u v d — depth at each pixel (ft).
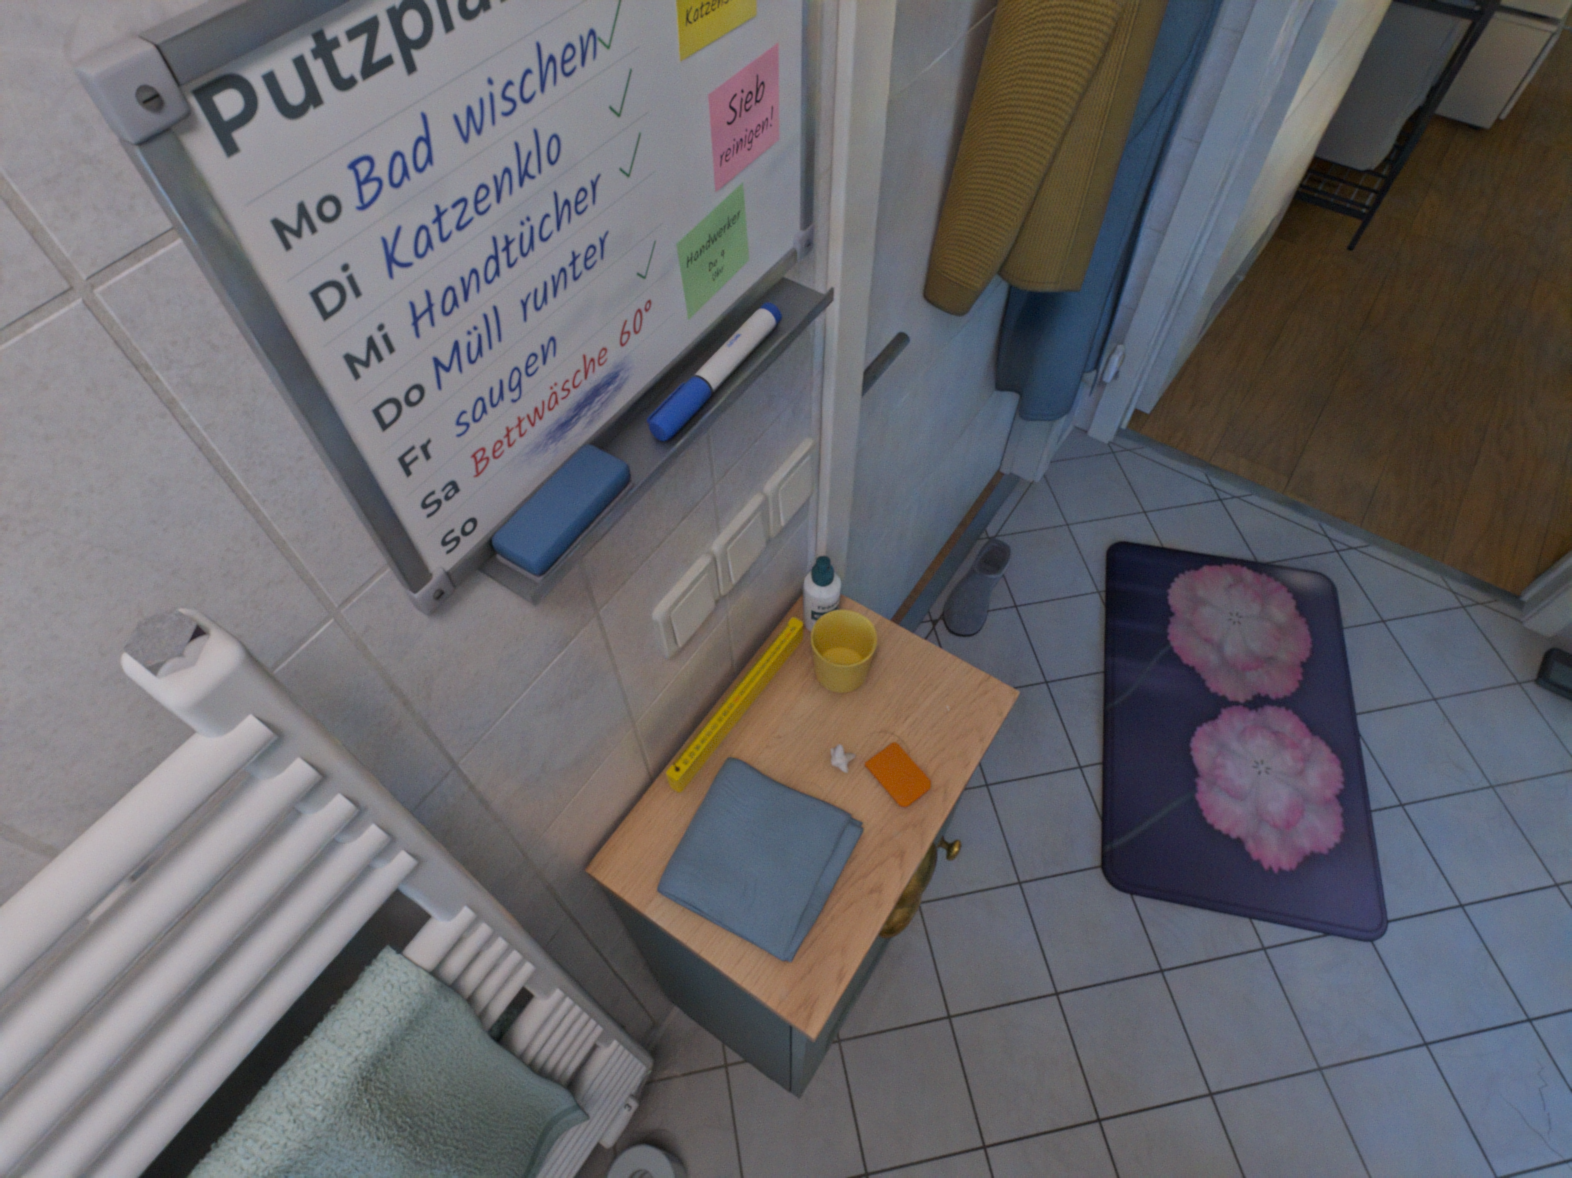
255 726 1.114
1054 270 3.946
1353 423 8.051
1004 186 3.528
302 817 1.307
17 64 0.854
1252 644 6.739
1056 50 3.118
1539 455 7.829
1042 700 6.566
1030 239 3.814
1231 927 5.685
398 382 1.384
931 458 5.653
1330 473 7.733
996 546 7.213
